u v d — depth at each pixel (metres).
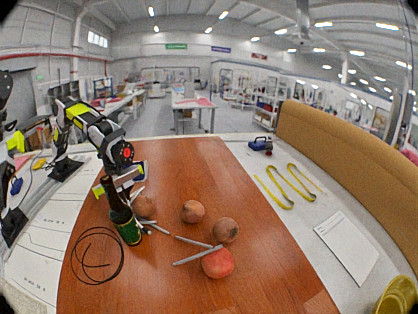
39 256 0.194
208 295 0.266
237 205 0.540
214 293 0.271
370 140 0.472
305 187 0.640
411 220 0.193
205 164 0.771
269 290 0.271
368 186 0.474
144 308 0.212
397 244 0.235
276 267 0.328
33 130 0.584
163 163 0.753
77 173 0.602
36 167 0.539
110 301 0.199
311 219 0.473
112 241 0.354
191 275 0.310
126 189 0.448
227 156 0.858
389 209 0.337
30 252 0.179
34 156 0.675
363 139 0.508
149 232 0.399
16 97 1.817
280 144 1.078
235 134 1.179
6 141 0.078
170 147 0.913
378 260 0.236
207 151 0.896
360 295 0.164
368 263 0.245
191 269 0.325
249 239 0.415
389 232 0.307
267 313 0.215
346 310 0.147
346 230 0.397
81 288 0.194
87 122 0.343
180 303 0.241
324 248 0.357
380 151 0.411
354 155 0.560
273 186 0.646
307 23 4.111
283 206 0.524
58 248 0.260
